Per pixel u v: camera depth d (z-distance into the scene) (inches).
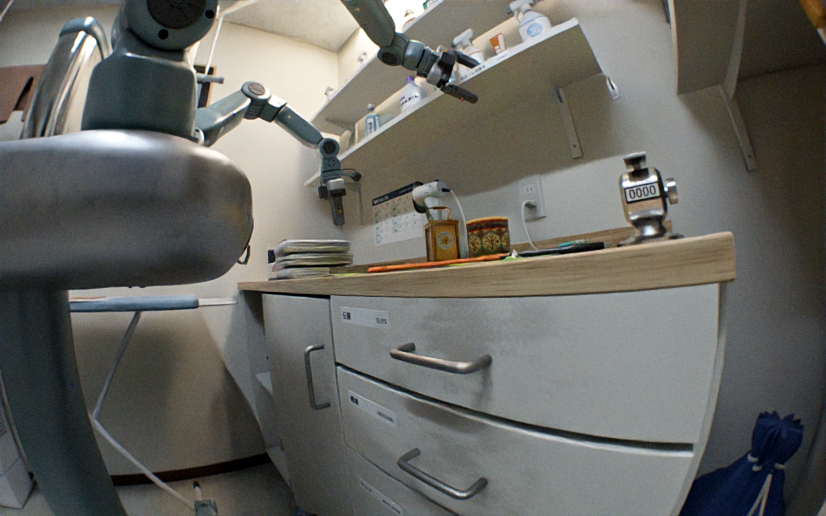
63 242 4.97
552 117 25.86
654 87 16.50
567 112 23.95
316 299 19.47
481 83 24.66
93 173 5.26
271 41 52.97
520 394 7.97
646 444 4.69
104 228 5.66
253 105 28.23
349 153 40.65
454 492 8.07
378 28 20.05
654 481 3.86
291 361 24.10
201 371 39.12
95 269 6.08
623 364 5.53
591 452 5.72
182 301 26.37
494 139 31.98
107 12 28.69
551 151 26.37
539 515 6.44
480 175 33.85
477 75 23.40
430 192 33.08
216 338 41.71
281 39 54.58
